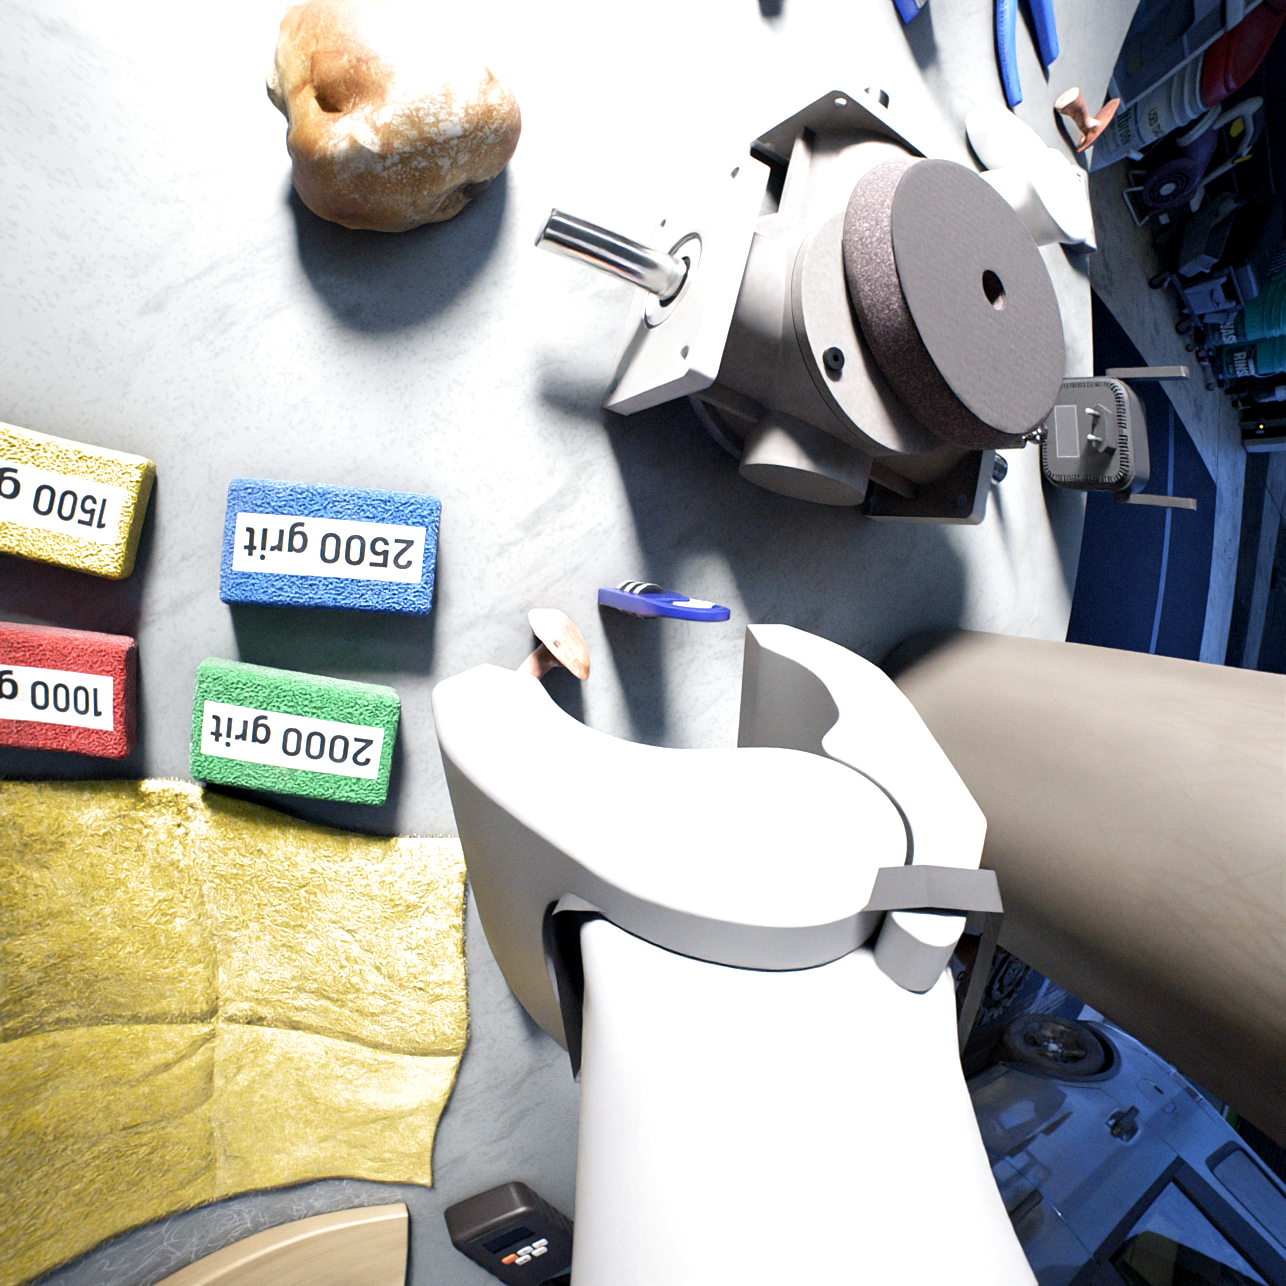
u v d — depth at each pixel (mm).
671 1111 71
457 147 188
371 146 170
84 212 170
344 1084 277
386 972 280
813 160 262
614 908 95
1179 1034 164
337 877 263
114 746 194
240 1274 255
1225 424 3015
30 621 185
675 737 336
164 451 203
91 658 185
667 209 280
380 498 231
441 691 155
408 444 252
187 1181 240
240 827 237
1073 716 255
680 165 278
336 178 178
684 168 279
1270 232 1970
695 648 332
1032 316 253
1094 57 431
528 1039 329
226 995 242
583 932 100
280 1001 256
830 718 139
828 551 361
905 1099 67
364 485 247
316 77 159
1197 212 2196
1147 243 2203
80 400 180
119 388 187
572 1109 353
